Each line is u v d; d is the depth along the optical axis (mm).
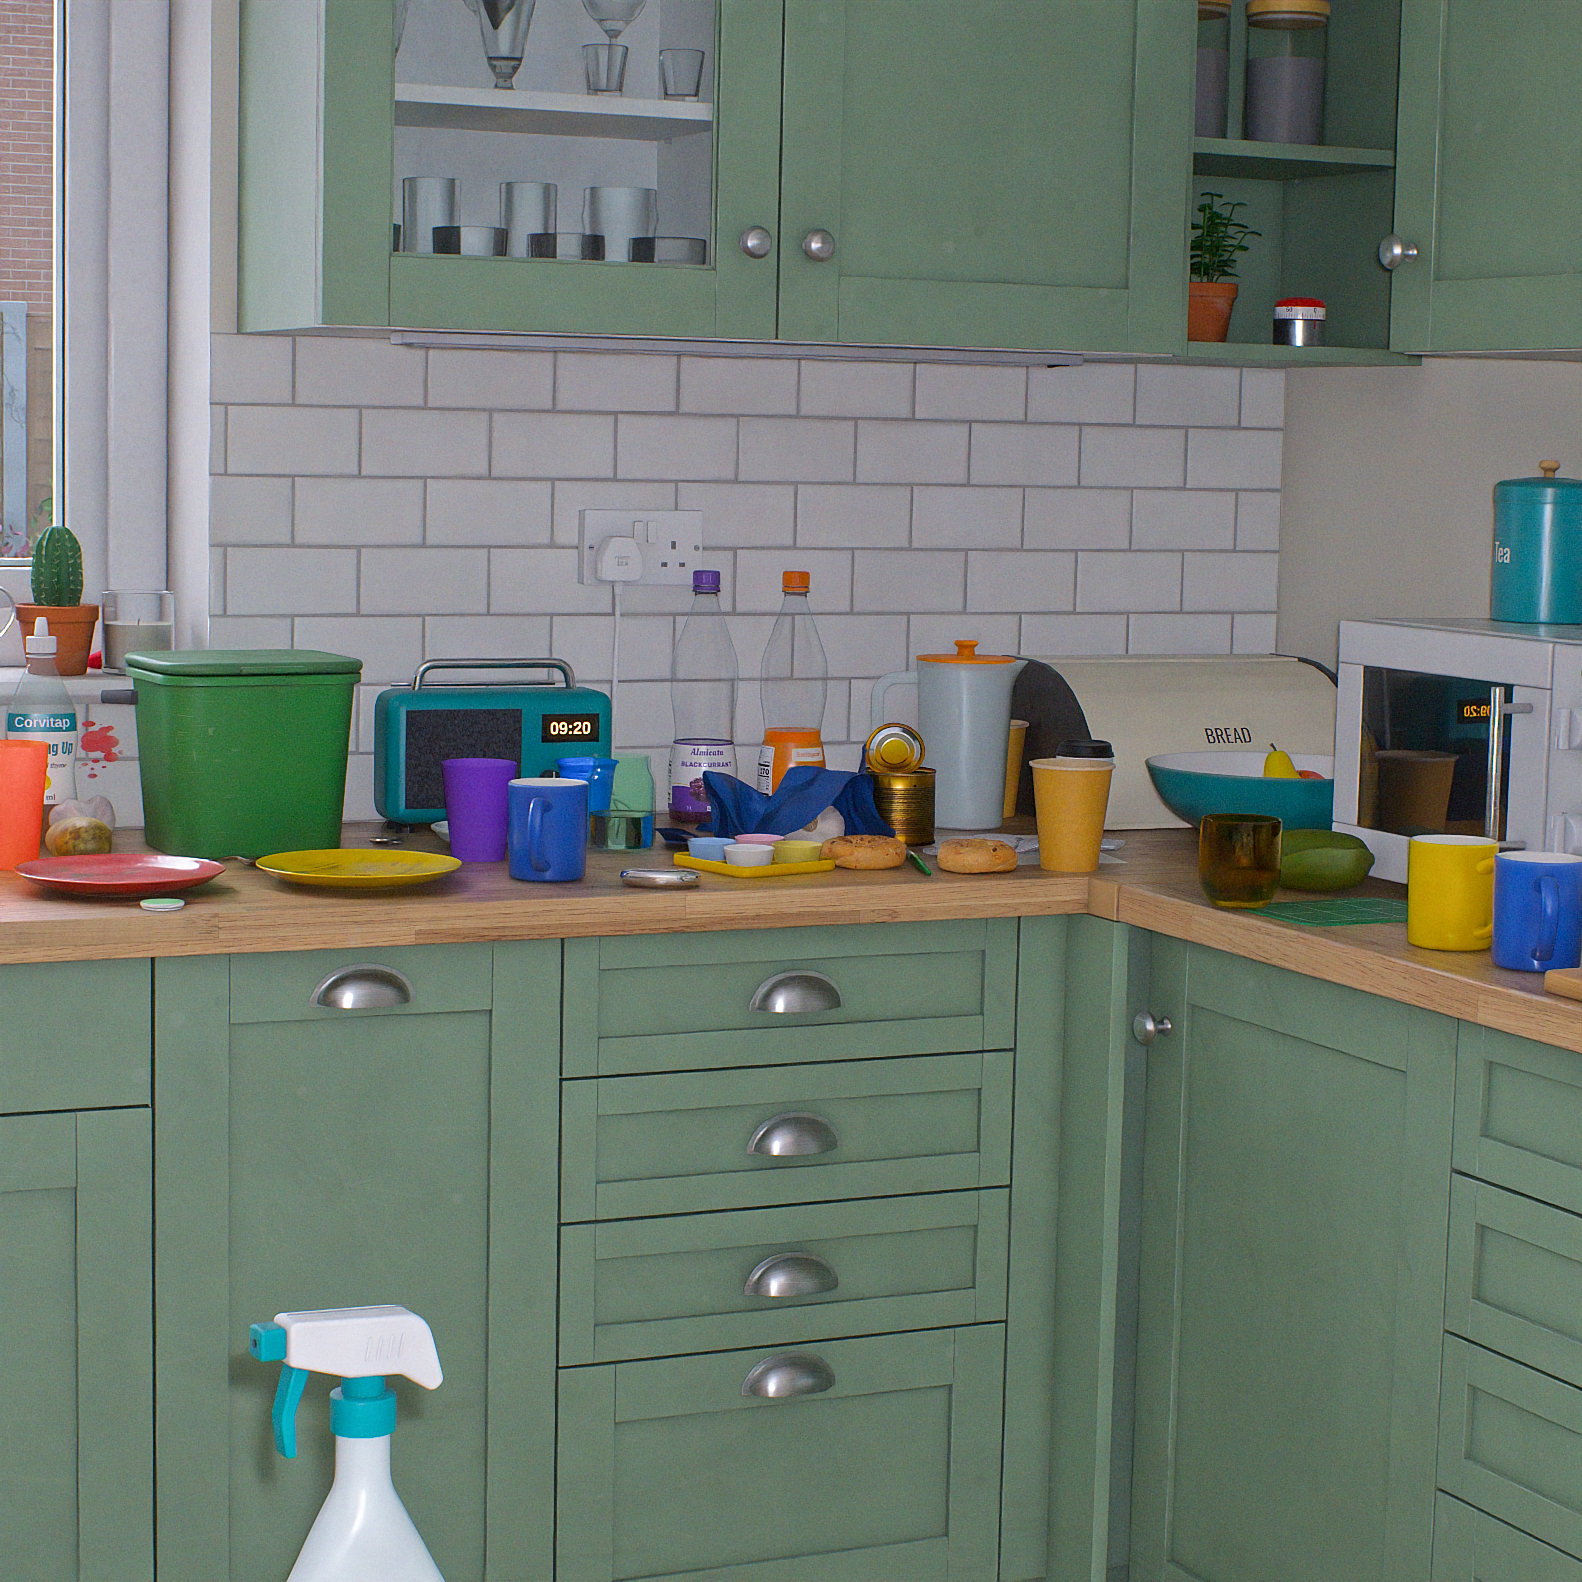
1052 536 3959
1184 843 3609
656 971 3182
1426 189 3261
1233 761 3678
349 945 2998
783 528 3809
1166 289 3625
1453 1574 2842
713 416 3758
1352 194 3889
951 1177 3337
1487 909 2876
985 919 3320
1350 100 3886
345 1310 1599
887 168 3476
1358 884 3216
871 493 3851
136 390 3661
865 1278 3317
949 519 3898
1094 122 3574
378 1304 3099
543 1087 3137
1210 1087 3207
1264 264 4026
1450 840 2934
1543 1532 2725
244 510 3539
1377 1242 2951
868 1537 3352
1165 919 3185
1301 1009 3042
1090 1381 3339
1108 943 3283
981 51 3507
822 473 3822
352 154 3223
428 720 3524
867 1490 3345
